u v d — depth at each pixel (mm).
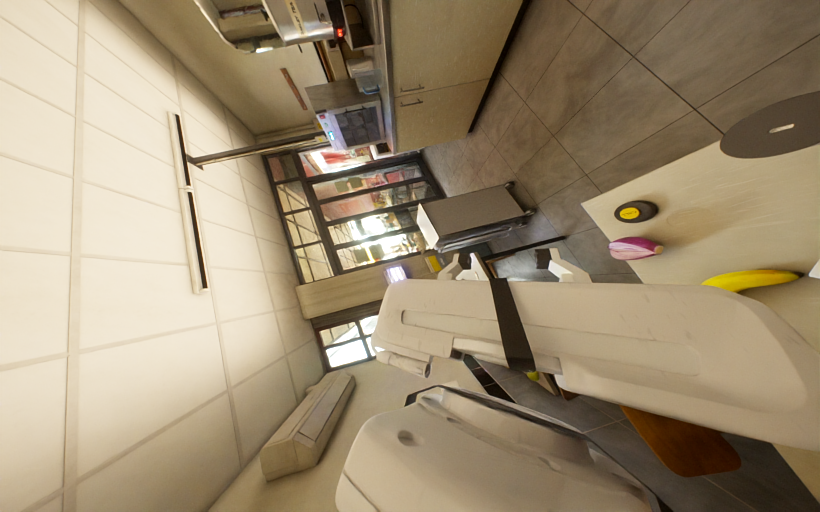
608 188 983
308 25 916
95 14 1457
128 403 828
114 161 1164
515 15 964
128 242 1062
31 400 642
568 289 109
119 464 746
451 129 1620
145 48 1789
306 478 946
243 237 1955
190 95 2122
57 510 608
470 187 2211
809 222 241
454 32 967
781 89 523
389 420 55
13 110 873
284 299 2158
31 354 675
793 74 503
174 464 878
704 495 541
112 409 784
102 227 988
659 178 345
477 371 1478
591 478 55
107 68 1368
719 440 513
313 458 1005
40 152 896
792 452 334
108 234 998
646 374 73
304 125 3357
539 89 1090
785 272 261
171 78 1949
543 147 1210
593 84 871
